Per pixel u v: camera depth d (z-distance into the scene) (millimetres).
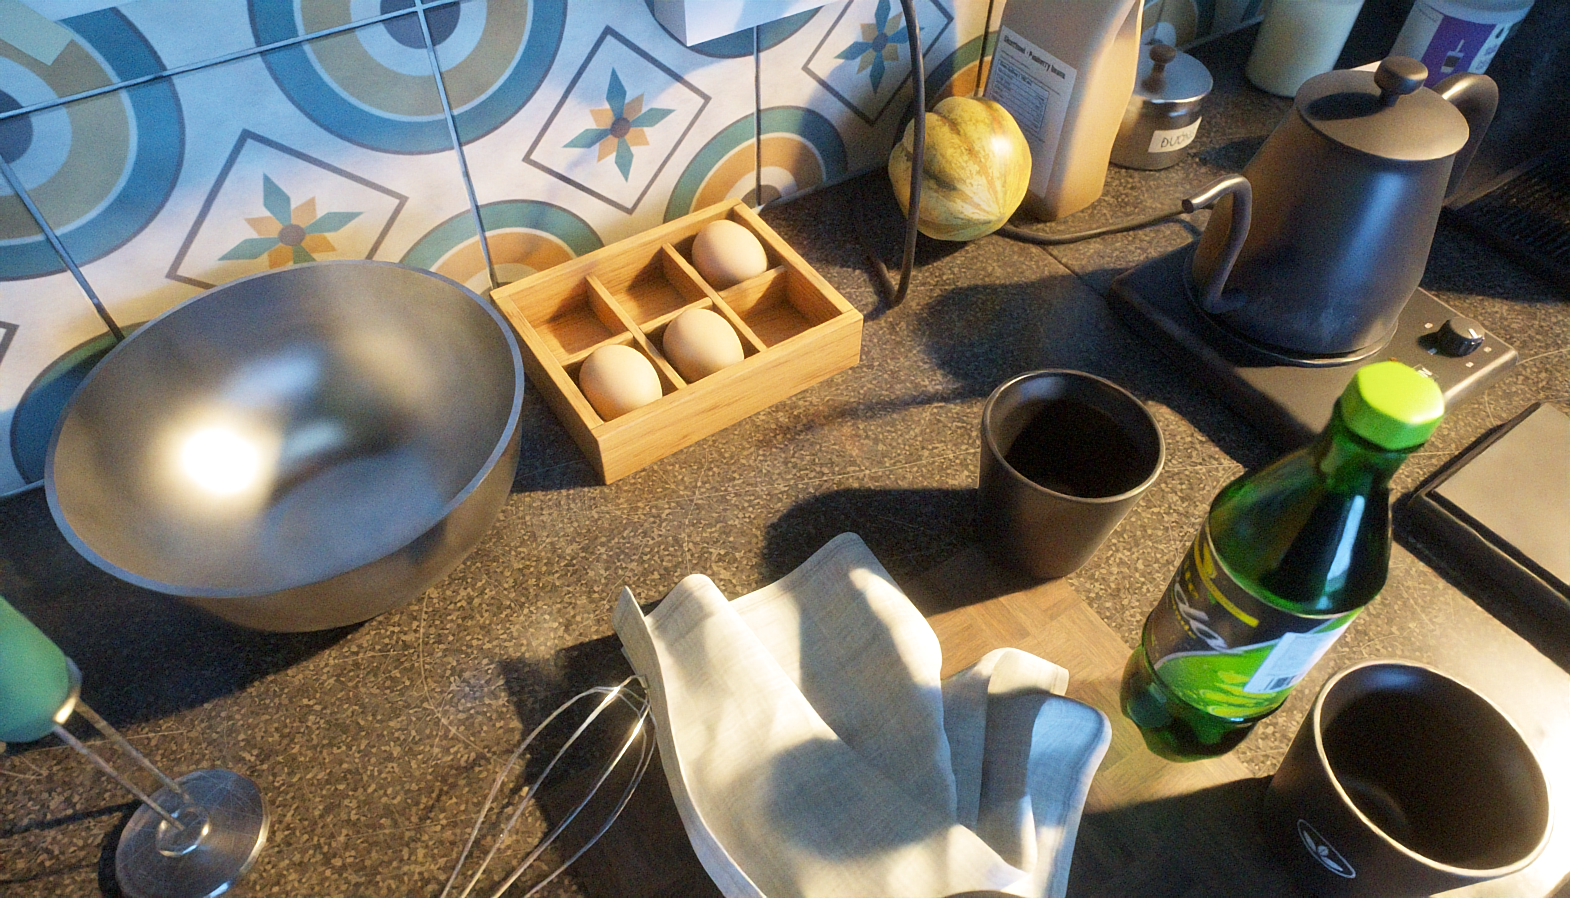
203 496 535
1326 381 598
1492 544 536
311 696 490
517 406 478
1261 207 576
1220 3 888
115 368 497
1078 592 536
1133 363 647
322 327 564
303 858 441
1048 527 493
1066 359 648
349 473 576
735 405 596
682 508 566
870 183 758
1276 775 446
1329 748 451
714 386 573
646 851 445
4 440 538
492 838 448
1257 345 611
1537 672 511
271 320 551
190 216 515
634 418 555
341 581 425
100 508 475
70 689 342
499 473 472
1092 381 524
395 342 573
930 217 671
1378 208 539
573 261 639
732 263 643
